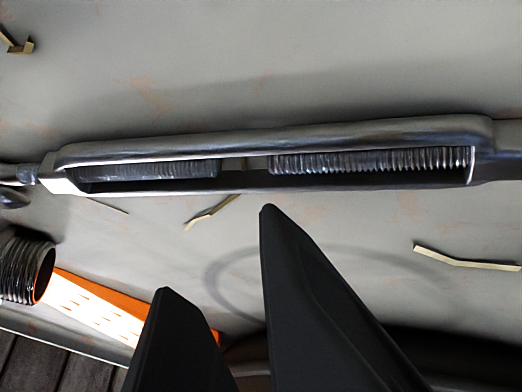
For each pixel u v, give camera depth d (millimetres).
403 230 165
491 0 90
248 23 104
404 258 183
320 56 108
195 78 122
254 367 264
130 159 143
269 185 142
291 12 100
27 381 1395
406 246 174
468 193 141
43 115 148
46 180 160
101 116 143
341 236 177
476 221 152
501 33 95
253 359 273
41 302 345
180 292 267
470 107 113
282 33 105
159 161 147
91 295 279
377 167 124
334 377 50
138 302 291
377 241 175
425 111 116
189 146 134
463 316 219
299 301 63
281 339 61
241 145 128
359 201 155
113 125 146
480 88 107
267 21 103
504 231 154
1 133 162
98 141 149
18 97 143
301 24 102
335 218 167
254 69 115
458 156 115
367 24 99
